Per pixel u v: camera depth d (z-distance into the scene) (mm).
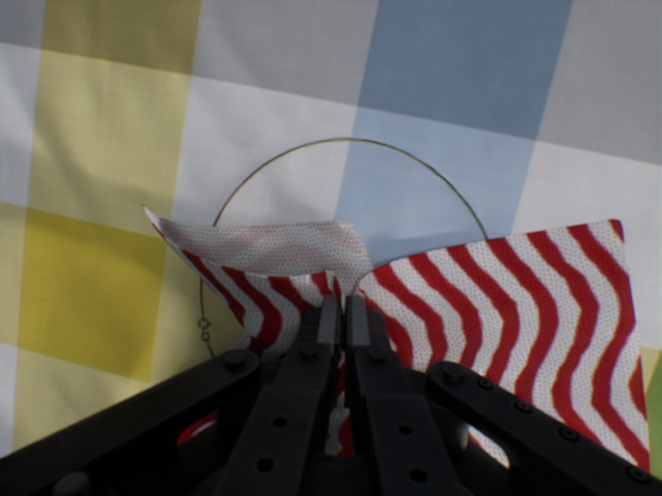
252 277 119
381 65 137
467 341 144
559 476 61
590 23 128
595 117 132
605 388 143
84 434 64
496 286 141
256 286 123
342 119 141
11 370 173
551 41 130
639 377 141
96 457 60
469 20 132
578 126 133
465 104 136
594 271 137
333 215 147
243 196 149
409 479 52
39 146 156
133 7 144
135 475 66
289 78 141
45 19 149
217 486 50
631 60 128
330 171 144
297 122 143
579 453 63
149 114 149
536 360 144
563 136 134
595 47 129
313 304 136
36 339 169
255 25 140
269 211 149
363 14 136
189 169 150
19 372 172
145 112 149
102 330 164
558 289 140
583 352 142
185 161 150
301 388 79
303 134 144
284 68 141
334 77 140
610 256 136
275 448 57
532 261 139
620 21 127
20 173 159
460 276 141
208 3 141
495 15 131
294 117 143
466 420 76
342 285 144
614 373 142
